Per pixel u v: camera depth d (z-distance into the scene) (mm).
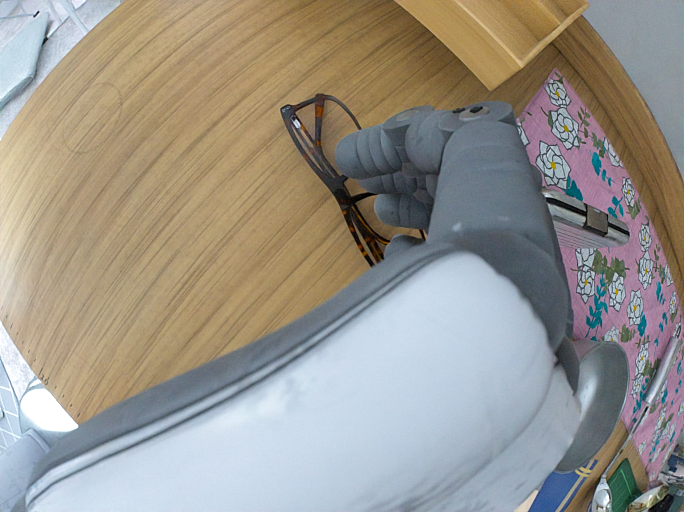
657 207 306
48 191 182
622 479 297
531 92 263
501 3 186
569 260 263
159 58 201
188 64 206
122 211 197
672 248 317
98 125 192
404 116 96
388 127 96
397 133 94
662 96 217
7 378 824
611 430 209
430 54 243
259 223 215
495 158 52
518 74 261
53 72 179
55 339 181
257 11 216
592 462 277
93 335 189
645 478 327
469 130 64
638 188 297
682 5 99
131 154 198
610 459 288
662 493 262
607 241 189
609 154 283
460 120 73
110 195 195
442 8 152
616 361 226
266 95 217
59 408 672
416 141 89
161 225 202
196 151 208
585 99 281
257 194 215
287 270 218
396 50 237
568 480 269
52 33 873
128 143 197
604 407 233
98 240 192
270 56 218
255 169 215
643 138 262
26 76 788
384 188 138
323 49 226
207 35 209
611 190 281
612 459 289
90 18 935
